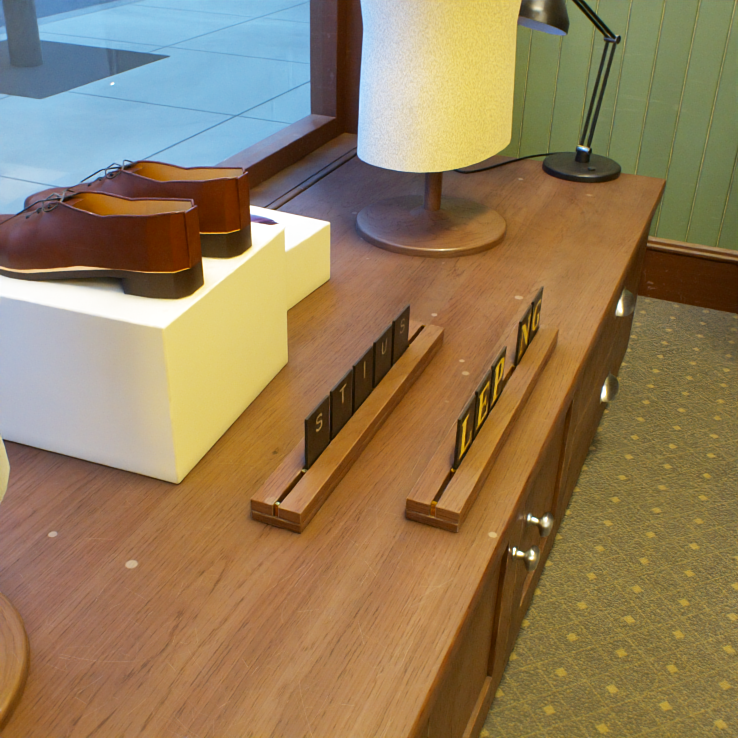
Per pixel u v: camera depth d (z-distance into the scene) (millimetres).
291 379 1251
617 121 2484
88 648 837
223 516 1000
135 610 878
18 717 771
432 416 1179
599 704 1413
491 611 1175
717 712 1405
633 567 1679
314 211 1799
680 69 2364
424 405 1202
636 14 2346
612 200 1889
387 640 852
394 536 978
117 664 821
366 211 1754
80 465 1074
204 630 858
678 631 1546
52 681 804
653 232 2583
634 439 2035
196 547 956
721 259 2527
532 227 1751
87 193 1038
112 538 966
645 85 2415
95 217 985
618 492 1869
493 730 1368
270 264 1167
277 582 915
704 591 1630
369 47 1480
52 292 1010
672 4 2304
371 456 1102
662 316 2558
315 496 993
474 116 1519
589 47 2427
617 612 1581
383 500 1030
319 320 1402
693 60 2343
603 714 1397
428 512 987
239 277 1090
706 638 1534
